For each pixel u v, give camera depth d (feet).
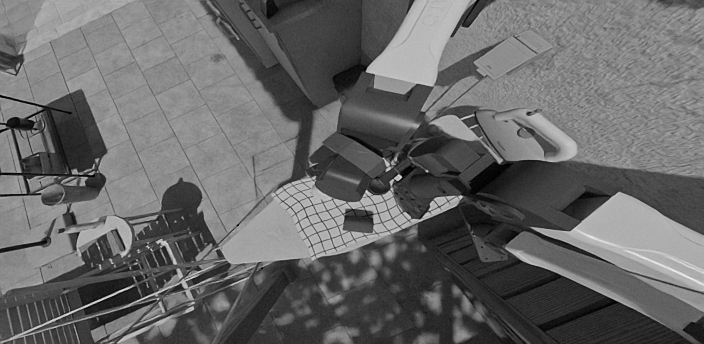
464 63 1.962
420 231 4.287
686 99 0.995
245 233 1.907
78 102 6.381
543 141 1.573
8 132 6.473
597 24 1.079
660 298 0.635
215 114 5.600
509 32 1.457
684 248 0.408
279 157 5.072
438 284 4.044
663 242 0.421
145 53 6.448
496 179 0.633
